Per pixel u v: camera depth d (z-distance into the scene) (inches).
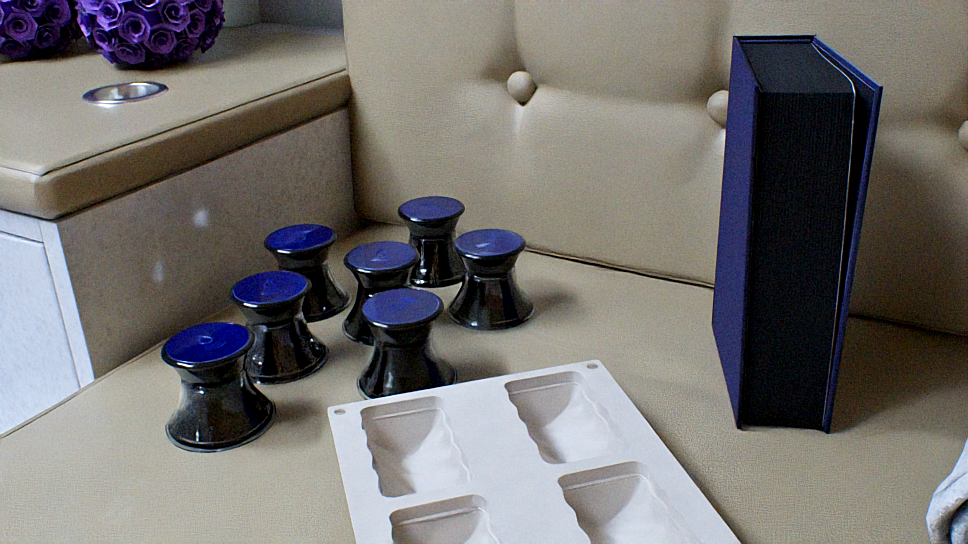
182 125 28.52
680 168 29.22
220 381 22.83
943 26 24.31
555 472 19.38
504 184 32.68
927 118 25.40
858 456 22.01
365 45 33.82
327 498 21.28
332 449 23.03
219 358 22.39
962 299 26.20
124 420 24.39
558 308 29.52
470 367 26.50
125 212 27.23
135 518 20.78
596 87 29.84
